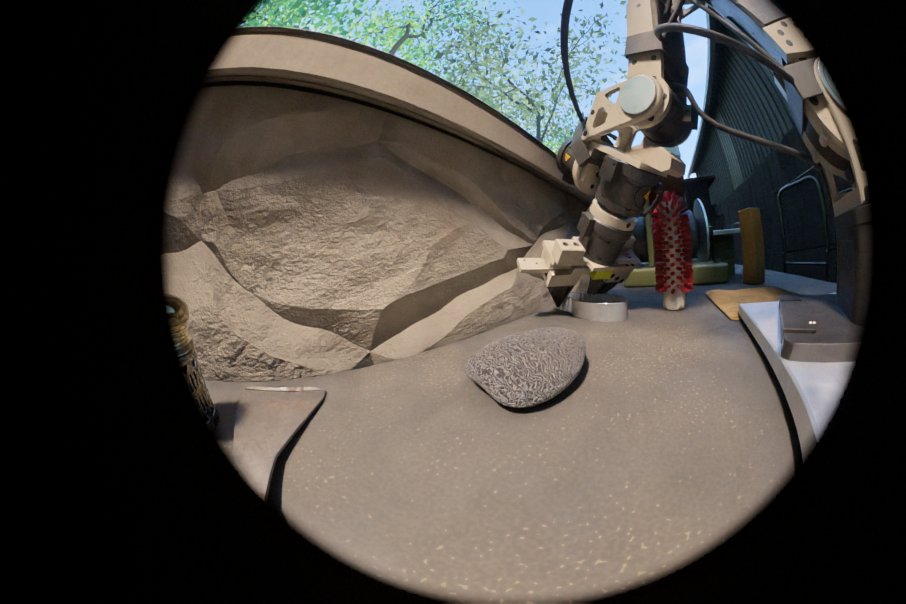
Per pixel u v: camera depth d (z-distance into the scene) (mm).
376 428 61
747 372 60
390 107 148
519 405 82
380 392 92
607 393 94
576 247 218
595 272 237
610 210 210
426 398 95
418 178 183
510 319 274
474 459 55
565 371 96
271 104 58
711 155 5078
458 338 206
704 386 70
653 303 273
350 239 131
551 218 387
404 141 169
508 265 280
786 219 1476
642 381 97
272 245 79
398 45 1885
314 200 107
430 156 194
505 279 273
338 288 120
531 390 85
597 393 96
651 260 421
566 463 51
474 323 225
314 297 104
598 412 79
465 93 212
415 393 98
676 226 224
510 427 75
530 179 341
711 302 211
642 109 132
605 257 227
